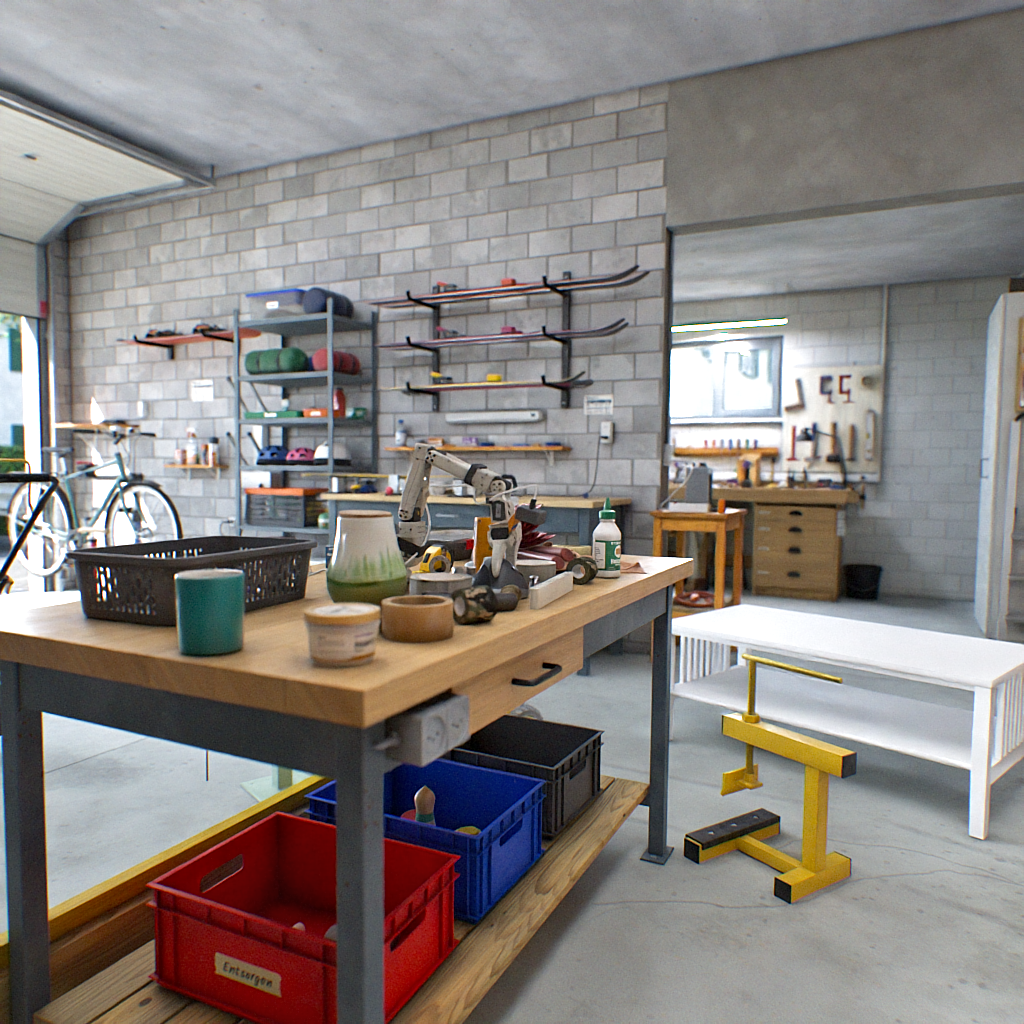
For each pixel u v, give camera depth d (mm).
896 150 3672
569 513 3866
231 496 5654
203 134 4841
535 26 3625
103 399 6207
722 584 3963
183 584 935
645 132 4190
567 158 4392
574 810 1863
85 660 1002
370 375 5061
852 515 6633
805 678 3112
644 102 4184
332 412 4673
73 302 6306
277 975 1142
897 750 2342
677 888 1905
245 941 1165
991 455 4590
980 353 6161
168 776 2561
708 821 2273
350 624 887
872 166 3720
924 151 3621
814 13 3497
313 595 1404
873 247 5368
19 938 1183
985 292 6125
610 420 4361
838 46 3756
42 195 5565
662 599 1971
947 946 1680
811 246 5362
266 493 4960
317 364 4741
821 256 5607
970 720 2599
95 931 1330
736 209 4004
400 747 911
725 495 6421
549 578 1495
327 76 4109
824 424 6661
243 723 961
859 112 3732
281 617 1195
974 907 1833
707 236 5162
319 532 4739
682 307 7173
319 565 1838
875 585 6293
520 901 1512
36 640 1044
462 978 1281
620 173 4263
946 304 6246
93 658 994
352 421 4871
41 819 1196
